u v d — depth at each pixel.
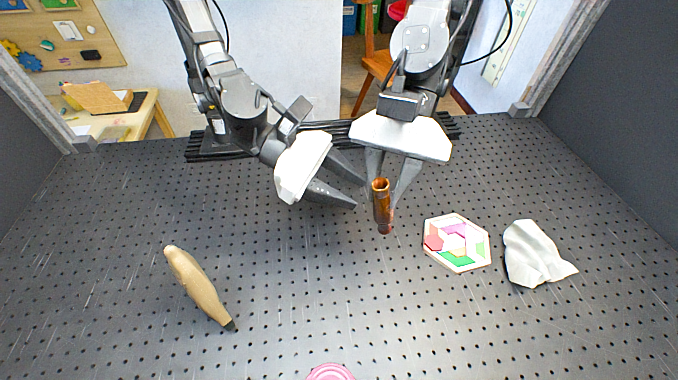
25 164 0.689
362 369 0.462
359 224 0.646
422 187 0.719
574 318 0.512
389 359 0.481
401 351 0.479
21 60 1.324
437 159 0.364
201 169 0.763
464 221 0.636
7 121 0.656
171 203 0.688
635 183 0.659
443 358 0.472
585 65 0.746
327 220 0.654
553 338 0.491
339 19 1.410
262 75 1.564
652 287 0.549
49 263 0.586
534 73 1.547
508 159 0.785
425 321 0.510
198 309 0.525
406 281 0.558
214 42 0.440
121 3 1.239
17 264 0.584
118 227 0.643
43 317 0.516
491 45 1.839
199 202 0.689
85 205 0.685
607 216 0.659
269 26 1.389
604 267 0.576
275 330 0.501
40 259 0.592
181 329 0.502
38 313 0.521
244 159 0.789
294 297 0.538
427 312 0.520
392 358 0.472
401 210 0.672
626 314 0.516
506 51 1.710
